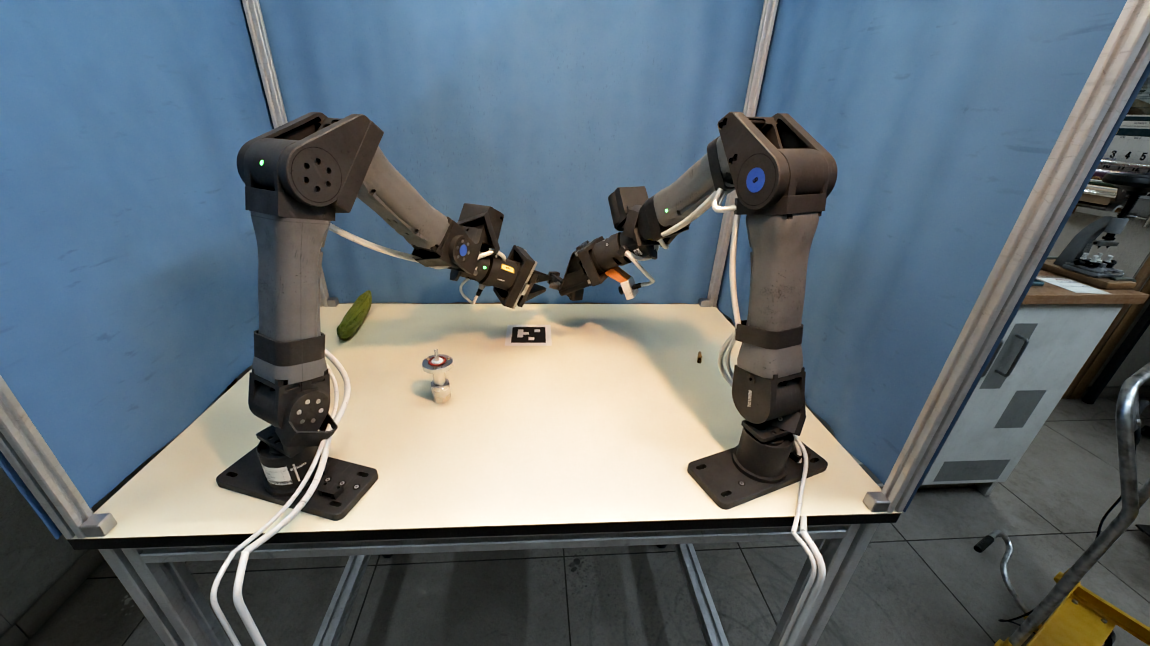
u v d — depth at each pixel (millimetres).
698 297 1091
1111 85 323
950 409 461
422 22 802
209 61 686
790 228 463
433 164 914
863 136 601
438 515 510
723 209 520
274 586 1298
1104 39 347
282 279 451
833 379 663
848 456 617
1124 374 2258
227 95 723
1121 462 837
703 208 575
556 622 1229
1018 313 1285
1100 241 1319
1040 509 1635
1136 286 2016
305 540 492
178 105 624
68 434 481
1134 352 2195
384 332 914
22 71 432
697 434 650
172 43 614
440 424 655
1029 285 396
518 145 907
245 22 772
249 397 496
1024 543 1501
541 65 845
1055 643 1115
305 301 473
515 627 1214
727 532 550
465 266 682
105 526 473
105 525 473
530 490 547
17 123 428
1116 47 322
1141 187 1211
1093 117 333
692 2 812
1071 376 1412
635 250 767
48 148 455
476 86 854
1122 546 1501
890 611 1281
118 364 534
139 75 566
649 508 527
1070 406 2238
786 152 451
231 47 731
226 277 722
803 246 480
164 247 604
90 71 504
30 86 439
